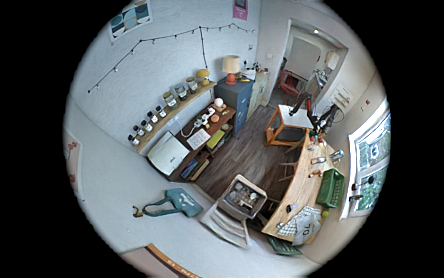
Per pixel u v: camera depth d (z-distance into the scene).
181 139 0.928
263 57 1.326
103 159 0.190
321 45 1.327
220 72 1.012
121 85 0.300
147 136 0.550
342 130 0.874
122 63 0.225
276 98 2.400
